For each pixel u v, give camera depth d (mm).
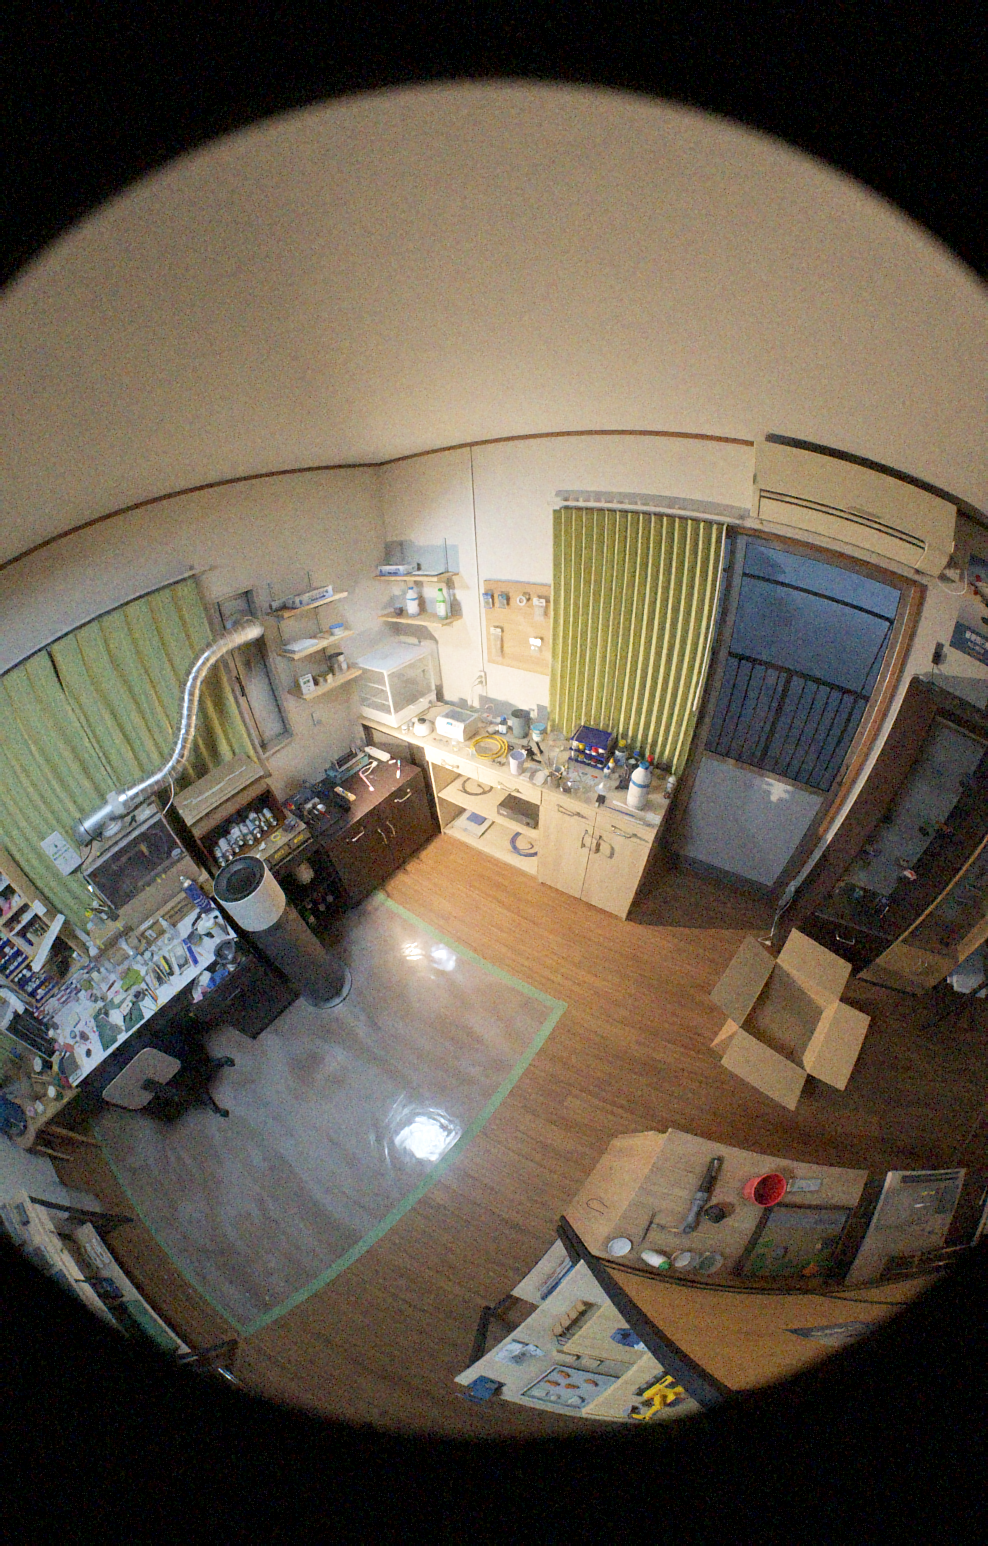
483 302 327
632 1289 233
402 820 2357
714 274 168
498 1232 800
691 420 917
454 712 2309
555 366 612
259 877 1261
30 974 683
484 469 1672
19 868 757
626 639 1759
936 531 581
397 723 2390
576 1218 714
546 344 492
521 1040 1582
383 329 383
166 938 1241
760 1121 1030
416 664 2572
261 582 1696
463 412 1028
